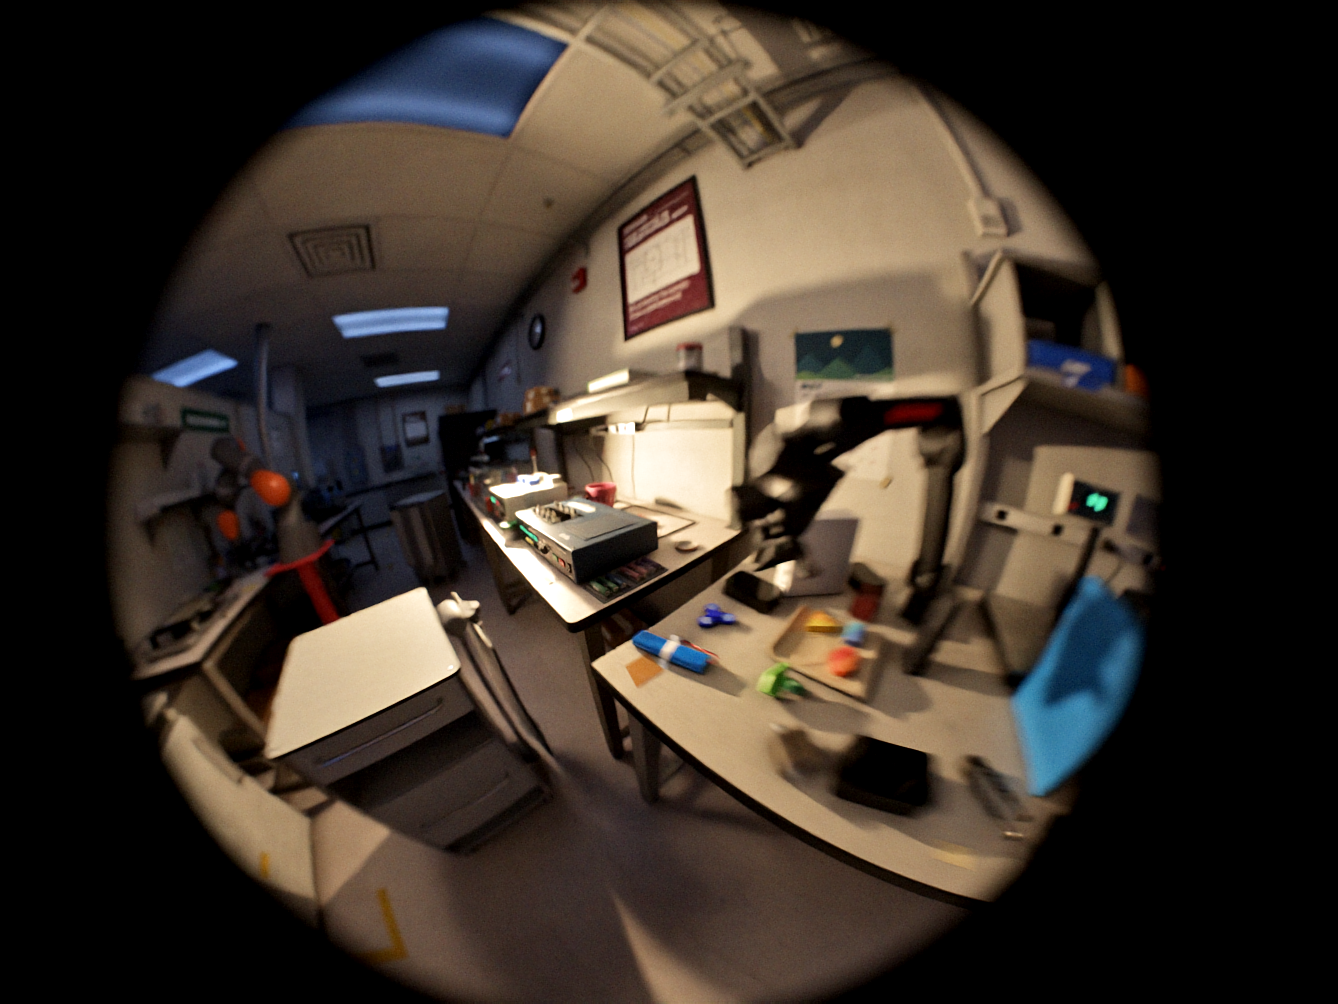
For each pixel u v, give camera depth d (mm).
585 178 727
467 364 3627
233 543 470
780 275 588
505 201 785
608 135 462
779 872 334
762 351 738
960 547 390
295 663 288
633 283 1024
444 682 392
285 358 1160
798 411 717
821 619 414
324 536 1298
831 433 238
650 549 782
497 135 353
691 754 249
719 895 306
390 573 2432
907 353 419
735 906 258
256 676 527
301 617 1079
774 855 399
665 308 952
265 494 535
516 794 536
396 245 793
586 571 645
